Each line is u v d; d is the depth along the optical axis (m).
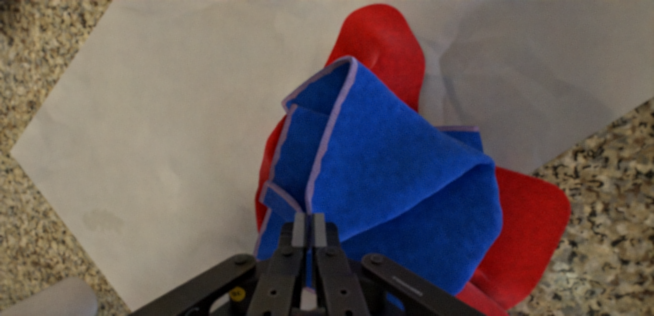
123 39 0.266
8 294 0.373
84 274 0.332
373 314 0.122
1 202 0.347
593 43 0.180
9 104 0.317
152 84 0.266
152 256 0.301
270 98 0.239
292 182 0.195
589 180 0.193
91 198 0.309
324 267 0.119
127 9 0.259
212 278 0.110
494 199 0.190
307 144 0.186
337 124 0.182
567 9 0.180
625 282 0.197
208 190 0.269
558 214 0.199
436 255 0.188
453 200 0.195
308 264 0.212
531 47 0.188
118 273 0.317
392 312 0.123
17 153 0.326
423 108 0.211
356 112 0.181
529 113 0.195
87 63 0.281
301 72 0.229
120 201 0.299
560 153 0.194
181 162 0.272
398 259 0.195
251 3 0.230
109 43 0.270
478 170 0.195
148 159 0.281
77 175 0.308
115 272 0.318
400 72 0.193
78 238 0.324
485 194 0.190
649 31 0.173
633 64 0.177
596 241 0.198
